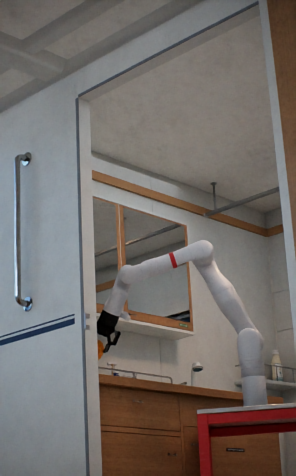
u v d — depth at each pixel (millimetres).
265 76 3825
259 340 3594
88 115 3622
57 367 3386
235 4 3107
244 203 4754
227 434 3733
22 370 3524
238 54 3643
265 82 3875
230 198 5141
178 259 3769
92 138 4321
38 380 3447
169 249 4460
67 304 3414
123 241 4245
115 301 3766
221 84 3876
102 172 4464
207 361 4672
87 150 3567
